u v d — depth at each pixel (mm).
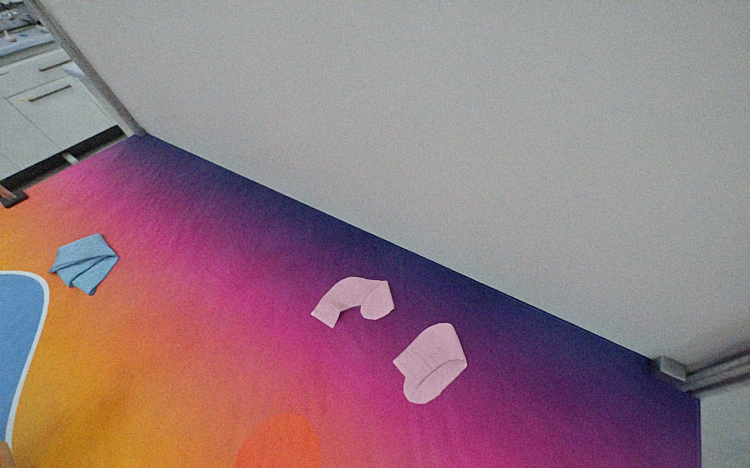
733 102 220
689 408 409
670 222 303
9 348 585
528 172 354
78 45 913
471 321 522
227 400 479
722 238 286
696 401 413
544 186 354
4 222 865
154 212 822
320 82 444
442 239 544
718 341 367
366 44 357
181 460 431
